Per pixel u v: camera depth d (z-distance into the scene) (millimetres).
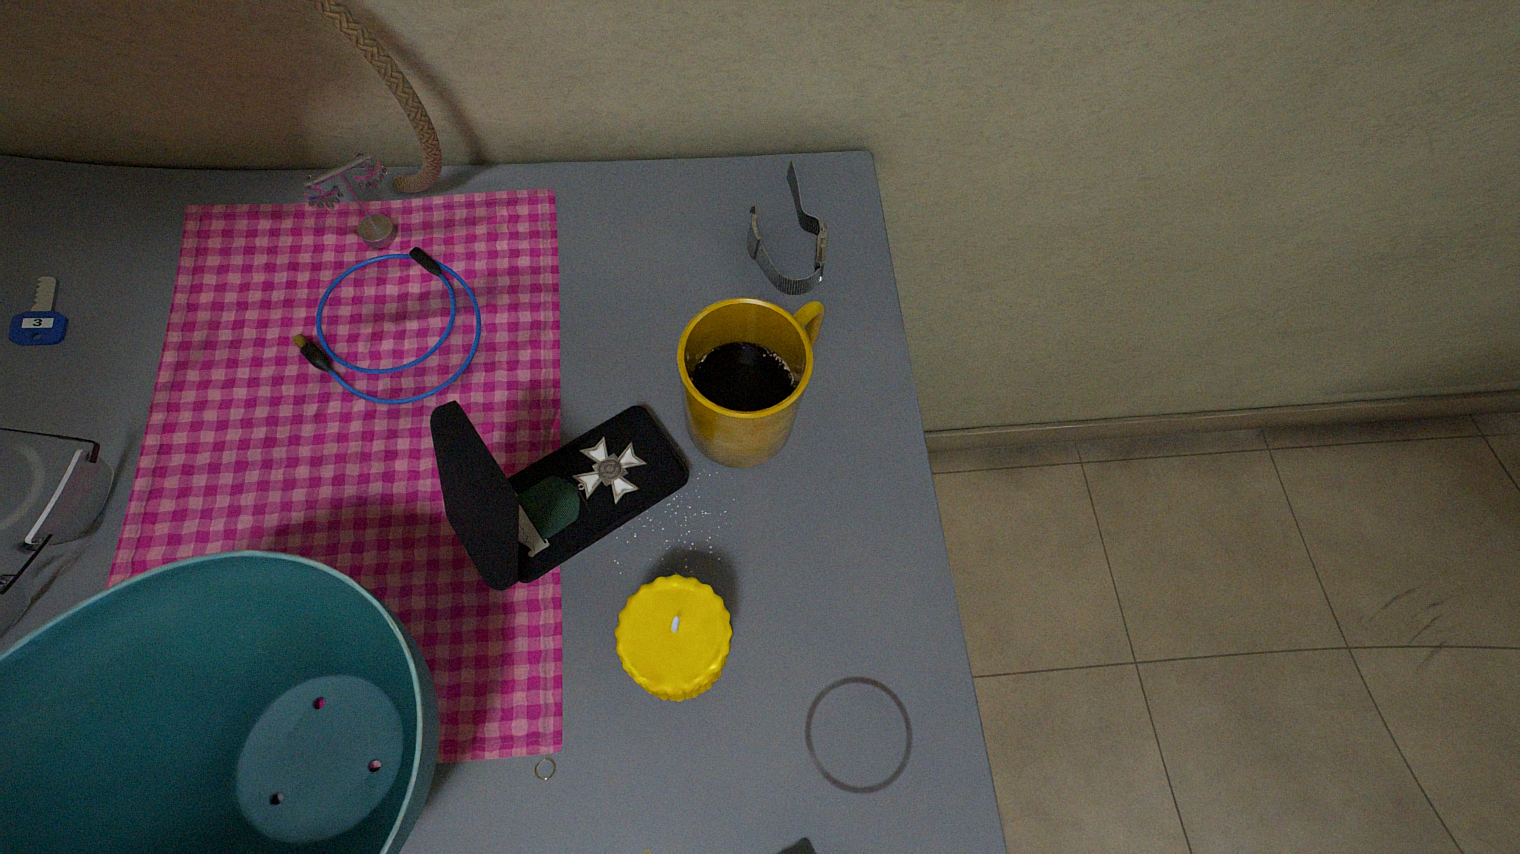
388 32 506
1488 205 836
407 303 564
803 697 482
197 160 595
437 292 568
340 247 577
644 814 454
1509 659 1267
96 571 488
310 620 439
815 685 485
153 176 590
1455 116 704
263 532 500
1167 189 737
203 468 513
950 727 480
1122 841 1136
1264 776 1180
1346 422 1395
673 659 415
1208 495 1336
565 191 608
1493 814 1189
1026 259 824
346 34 433
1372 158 735
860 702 482
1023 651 1224
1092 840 1134
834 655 492
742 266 592
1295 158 718
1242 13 564
